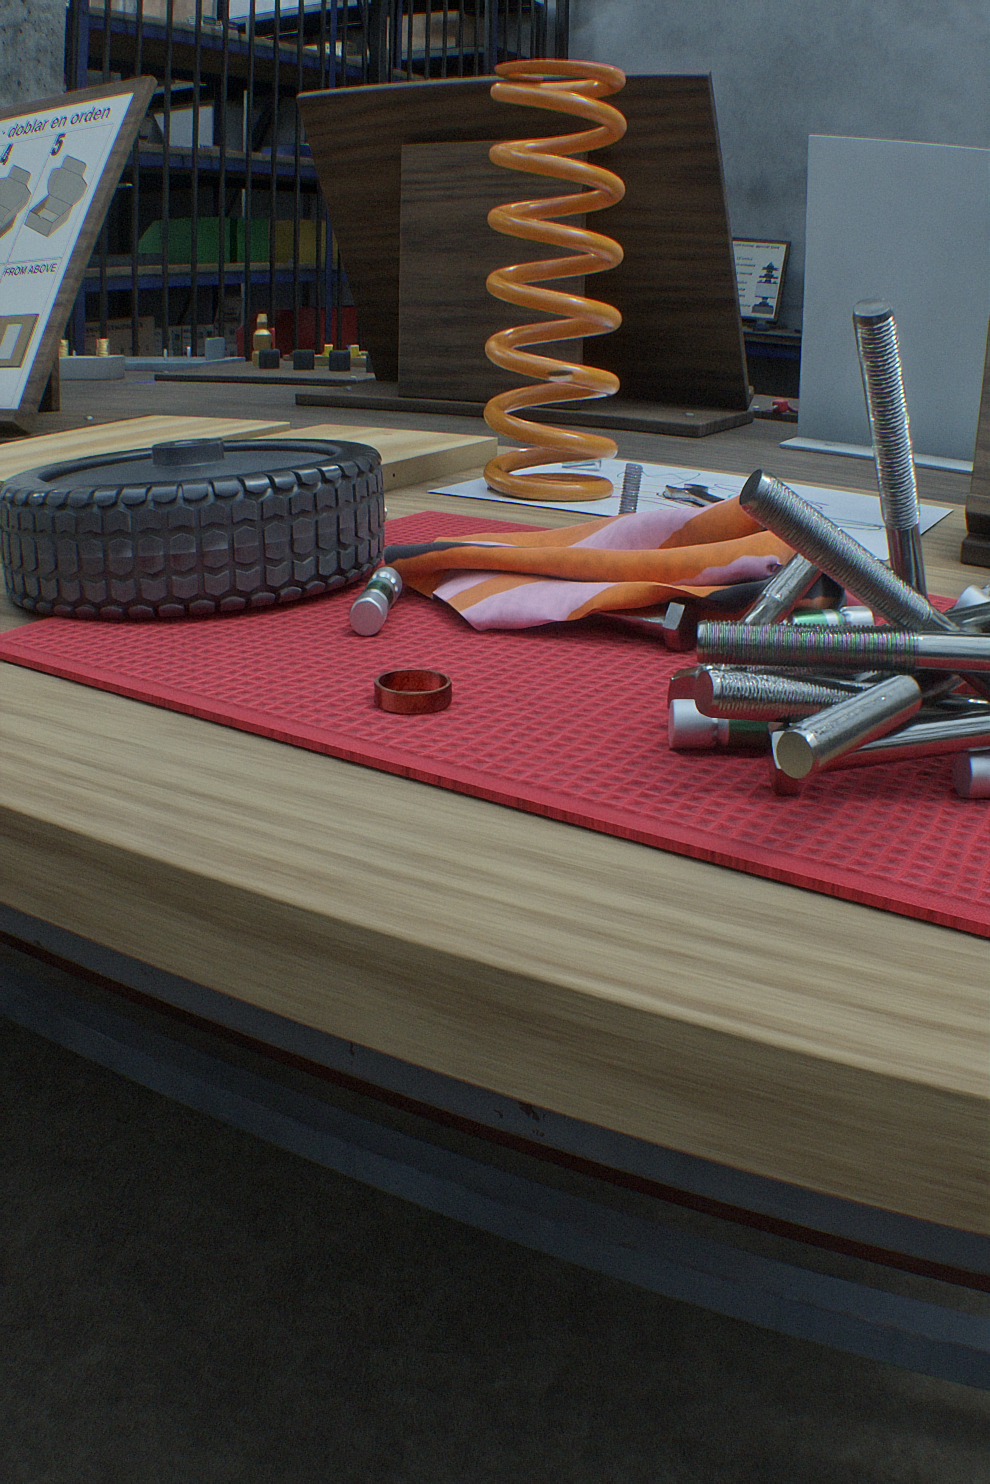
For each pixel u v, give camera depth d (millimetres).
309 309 3687
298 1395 1117
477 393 1201
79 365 1696
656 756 364
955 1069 226
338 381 1495
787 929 277
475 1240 1340
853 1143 234
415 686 412
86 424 1055
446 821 328
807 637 332
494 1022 267
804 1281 1007
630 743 373
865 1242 283
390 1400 1119
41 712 398
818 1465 1038
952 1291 1244
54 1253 1268
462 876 299
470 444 883
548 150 764
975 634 326
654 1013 248
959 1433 1058
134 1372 1123
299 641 463
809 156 1049
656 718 394
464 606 482
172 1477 1008
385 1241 1333
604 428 1143
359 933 278
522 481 762
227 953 300
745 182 4439
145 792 339
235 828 320
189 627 479
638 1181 1180
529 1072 266
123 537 471
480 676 429
